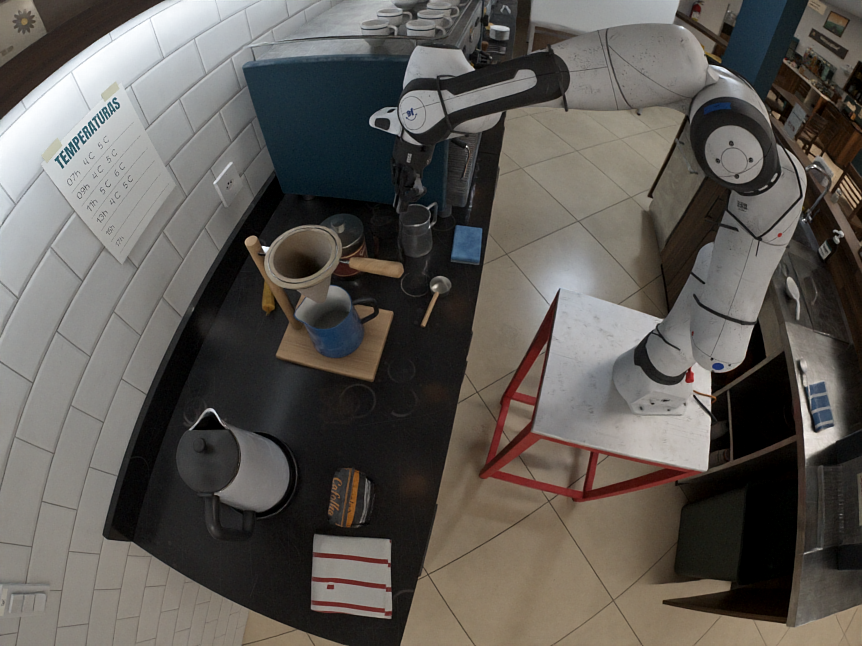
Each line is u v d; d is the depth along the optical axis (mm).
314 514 648
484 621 1193
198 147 695
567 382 801
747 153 250
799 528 547
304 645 1122
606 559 1293
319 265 665
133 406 635
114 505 541
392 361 813
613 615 1146
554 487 1364
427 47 494
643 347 694
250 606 539
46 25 227
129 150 506
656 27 275
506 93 394
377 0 941
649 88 317
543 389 795
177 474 672
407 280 920
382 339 820
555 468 1528
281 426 738
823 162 992
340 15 850
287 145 852
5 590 222
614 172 2565
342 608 546
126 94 448
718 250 428
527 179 2483
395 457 708
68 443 450
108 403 561
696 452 694
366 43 691
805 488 586
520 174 2510
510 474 1402
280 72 670
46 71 184
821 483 563
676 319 601
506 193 2403
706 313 464
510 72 376
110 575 500
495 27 1777
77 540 430
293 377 795
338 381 790
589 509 1421
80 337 482
